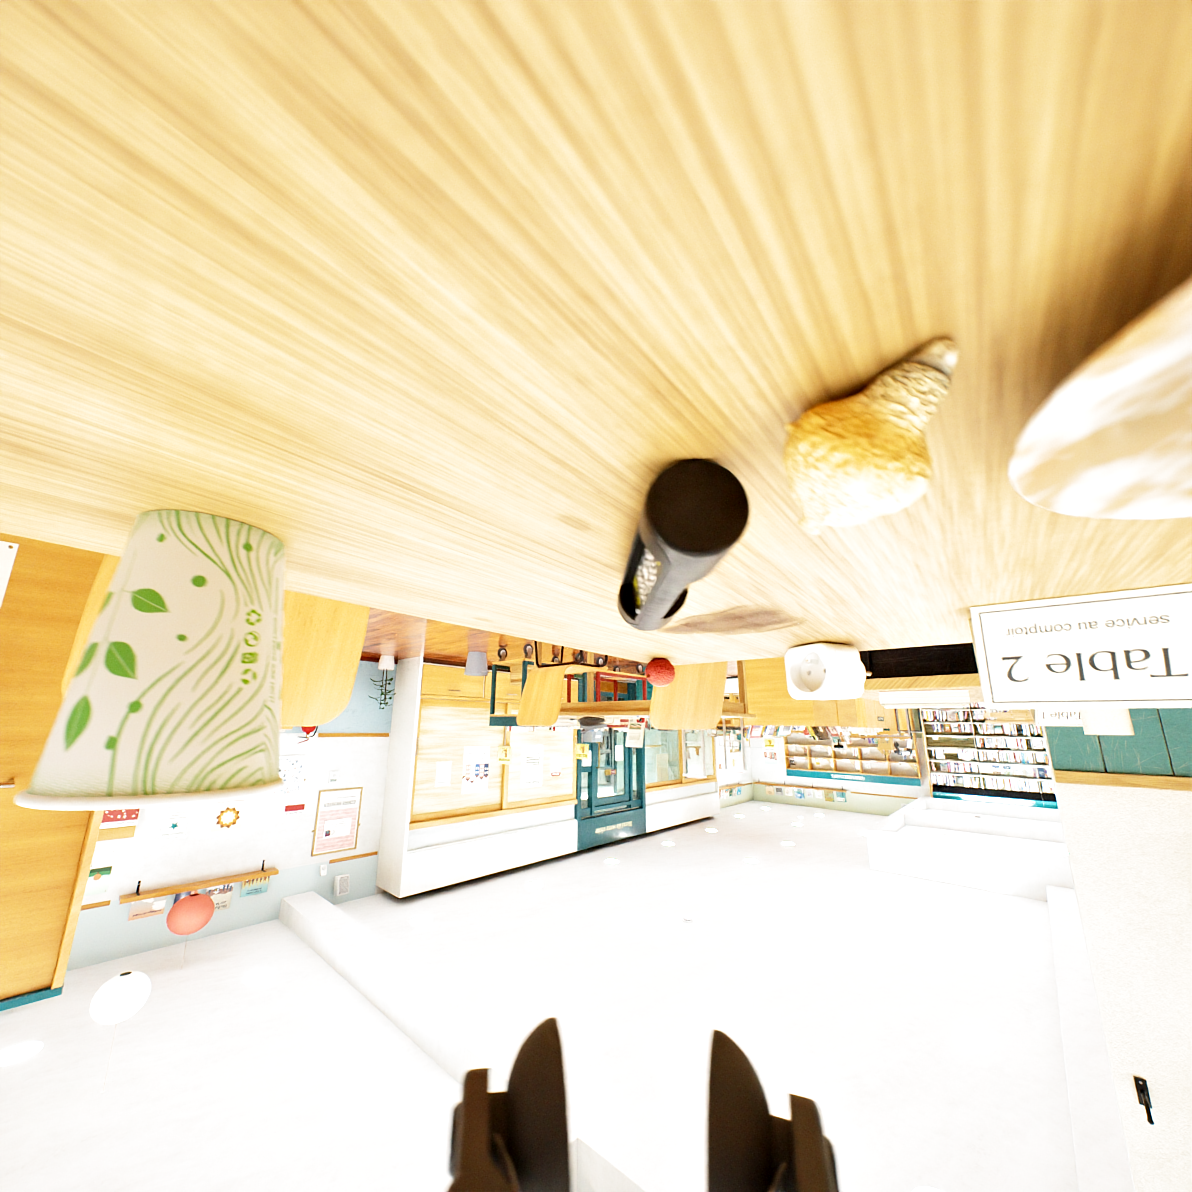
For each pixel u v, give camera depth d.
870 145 0.068
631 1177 1.966
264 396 0.122
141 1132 2.383
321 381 0.116
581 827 7.581
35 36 0.058
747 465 0.151
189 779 0.166
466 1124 0.099
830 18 0.056
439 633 4.427
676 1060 2.945
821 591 0.287
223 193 0.075
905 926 5.009
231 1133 2.384
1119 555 0.222
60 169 0.072
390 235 0.081
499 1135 0.106
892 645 0.468
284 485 0.167
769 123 0.065
